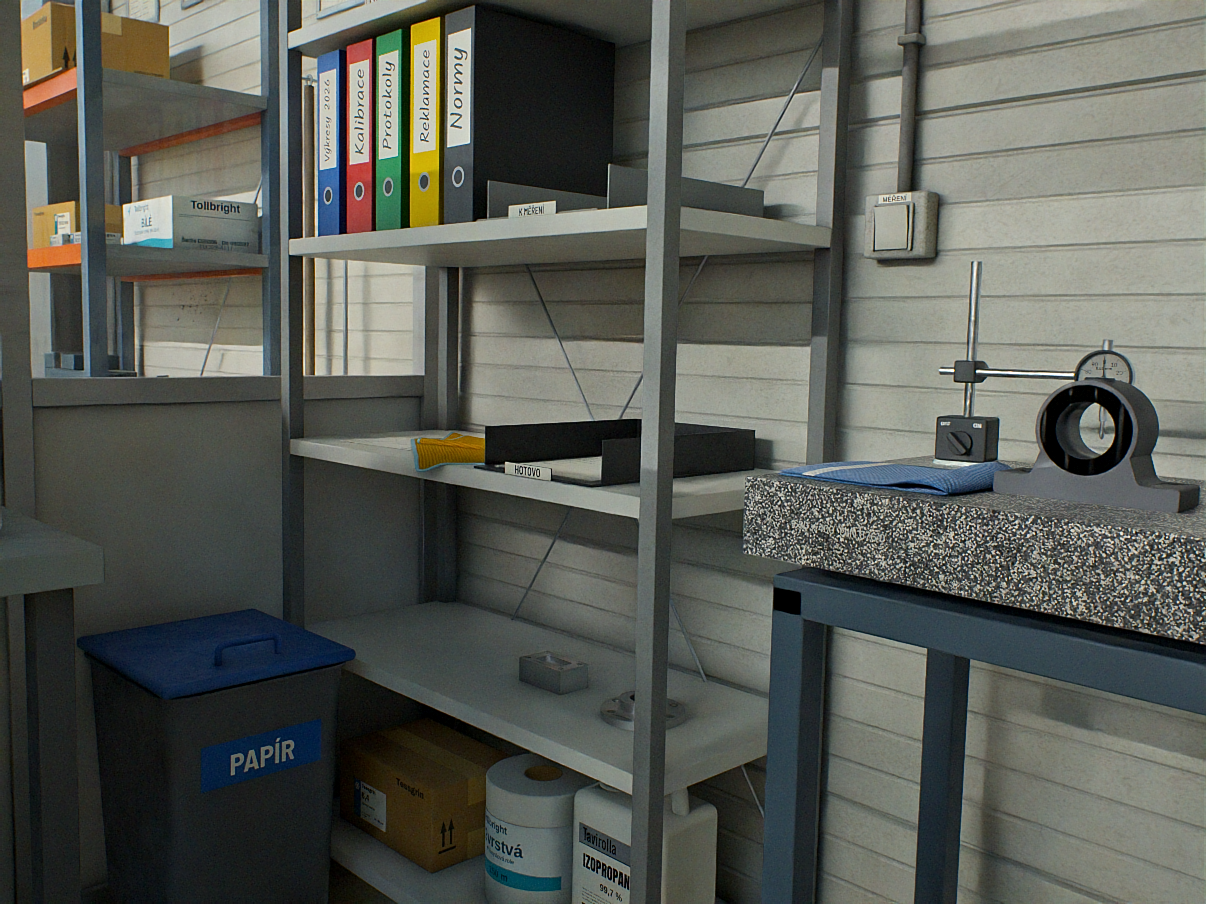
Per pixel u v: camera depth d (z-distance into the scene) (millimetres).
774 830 1149
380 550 2286
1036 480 1022
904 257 1510
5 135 1724
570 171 1765
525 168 1703
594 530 2025
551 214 1474
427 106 1711
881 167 1563
